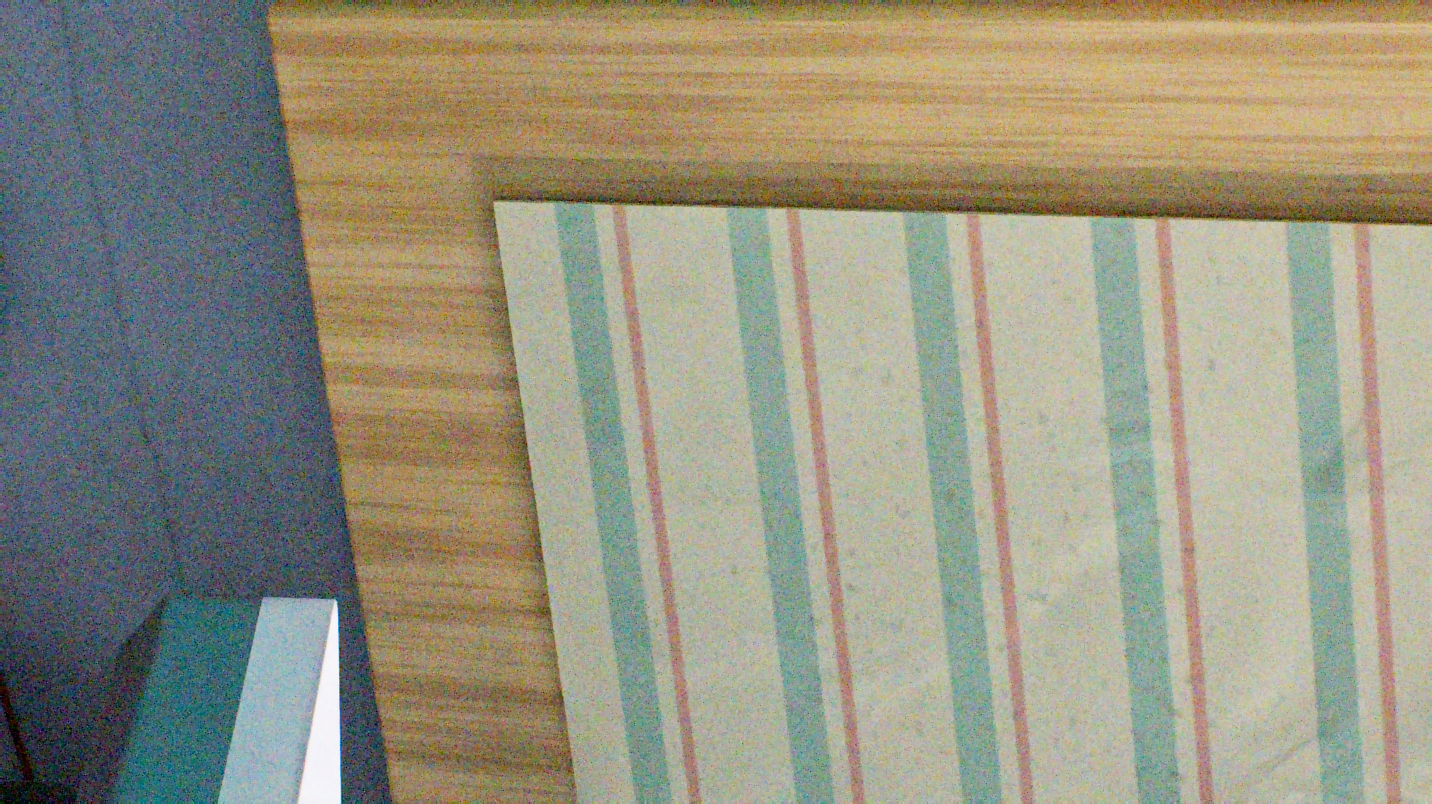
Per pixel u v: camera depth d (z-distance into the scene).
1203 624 0.509
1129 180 0.491
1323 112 0.477
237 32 0.562
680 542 0.539
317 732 0.145
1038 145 0.494
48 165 0.585
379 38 0.530
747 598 0.538
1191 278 0.491
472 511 0.554
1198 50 0.480
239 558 0.599
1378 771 0.507
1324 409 0.490
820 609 0.534
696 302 0.523
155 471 0.599
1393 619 0.497
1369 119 0.474
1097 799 0.526
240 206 0.573
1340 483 0.493
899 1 0.498
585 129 0.522
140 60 0.571
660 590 0.544
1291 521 0.498
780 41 0.504
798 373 0.521
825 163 0.508
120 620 0.613
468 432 0.549
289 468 0.588
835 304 0.515
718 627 0.542
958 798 0.536
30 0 0.575
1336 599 0.500
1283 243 0.484
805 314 0.517
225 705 0.143
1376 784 0.508
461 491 0.553
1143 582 0.511
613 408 0.536
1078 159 0.493
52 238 0.590
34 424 0.606
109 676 0.619
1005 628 0.522
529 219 0.530
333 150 0.540
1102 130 0.490
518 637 0.559
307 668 0.146
